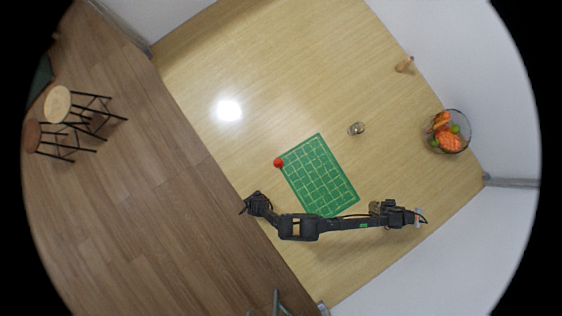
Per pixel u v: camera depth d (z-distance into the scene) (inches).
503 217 37.39
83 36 86.69
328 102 50.45
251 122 50.28
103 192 83.96
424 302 34.44
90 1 30.78
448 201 49.54
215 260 82.96
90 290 82.26
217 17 51.30
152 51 50.98
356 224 32.14
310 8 51.37
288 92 50.55
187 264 82.89
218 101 50.47
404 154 49.98
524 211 33.83
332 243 49.21
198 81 50.66
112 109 85.29
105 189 84.01
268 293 82.46
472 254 36.02
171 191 84.00
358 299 45.85
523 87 29.63
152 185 84.08
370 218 33.37
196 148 84.64
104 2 34.03
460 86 42.80
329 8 51.38
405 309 35.78
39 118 85.24
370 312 40.37
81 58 86.25
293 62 50.82
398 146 50.06
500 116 37.72
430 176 49.78
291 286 82.57
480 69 36.27
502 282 26.38
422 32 43.07
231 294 82.43
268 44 51.00
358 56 50.89
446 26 37.25
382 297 41.99
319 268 48.98
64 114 59.82
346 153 50.00
